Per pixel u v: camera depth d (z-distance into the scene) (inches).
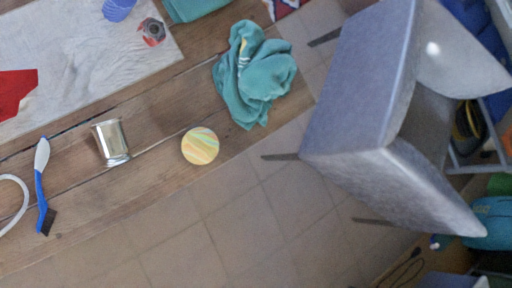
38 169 35.66
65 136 37.24
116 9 36.72
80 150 36.90
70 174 36.37
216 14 40.18
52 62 38.95
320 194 62.86
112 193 35.89
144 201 35.65
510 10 41.56
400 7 44.39
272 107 37.66
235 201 63.12
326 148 46.88
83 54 39.13
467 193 56.83
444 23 41.51
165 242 61.73
